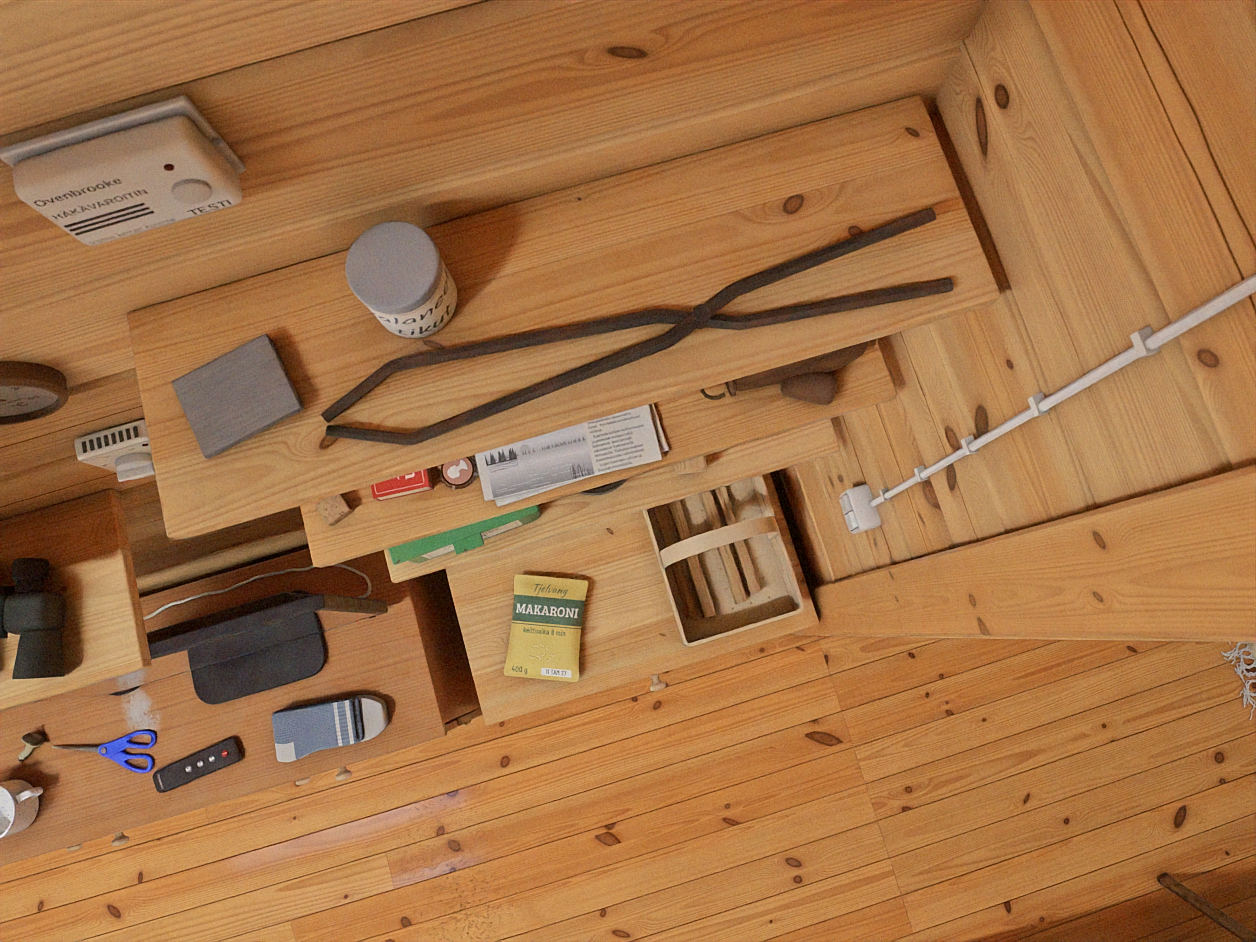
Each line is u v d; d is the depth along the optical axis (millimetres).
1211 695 2262
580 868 2182
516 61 544
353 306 691
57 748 1629
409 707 1657
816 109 706
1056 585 748
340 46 496
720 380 690
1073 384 651
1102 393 632
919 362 953
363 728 1619
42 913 2155
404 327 658
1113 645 2287
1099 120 547
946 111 735
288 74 498
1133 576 627
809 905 2166
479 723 2249
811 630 1942
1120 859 2185
